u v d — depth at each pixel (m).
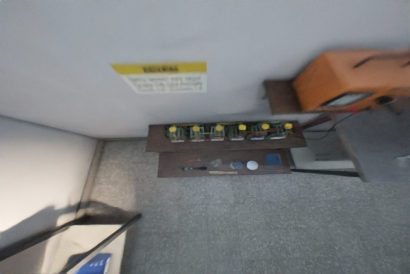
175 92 0.640
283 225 1.326
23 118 0.911
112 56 0.423
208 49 0.408
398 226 1.315
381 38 0.389
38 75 0.498
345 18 0.331
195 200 1.424
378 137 0.834
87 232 1.143
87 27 0.333
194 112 0.899
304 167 1.351
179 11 0.305
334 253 1.234
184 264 1.212
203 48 0.404
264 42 0.390
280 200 1.417
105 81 0.545
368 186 1.466
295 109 0.500
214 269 1.196
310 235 1.291
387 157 0.782
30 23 0.320
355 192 1.443
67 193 1.227
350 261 1.210
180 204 1.410
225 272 1.187
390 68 0.359
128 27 0.336
